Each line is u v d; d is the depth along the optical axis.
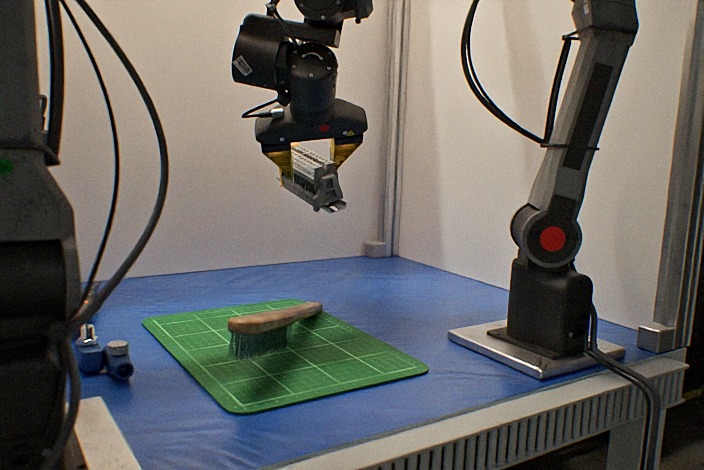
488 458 0.540
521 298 0.692
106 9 0.899
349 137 0.791
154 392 0.569
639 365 0.688
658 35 0.756
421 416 0.540
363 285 0.983
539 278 0.678
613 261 0.825
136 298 0.866
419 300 0.908
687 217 0.709
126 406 0.539
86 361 0.597
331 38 0.668
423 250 1.153
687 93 0.701
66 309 0.415
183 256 1.017
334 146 0.801
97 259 0.441
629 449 0.760
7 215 0.399
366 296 0.919
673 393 0.688
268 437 0.494
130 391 0.569
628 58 0.790
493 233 1.003
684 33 0.729
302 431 0.506
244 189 1.056
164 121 0.967
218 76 1.002
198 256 1.030
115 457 0.435
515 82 0.947
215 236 1.041
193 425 0.510
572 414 0.593
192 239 1.020
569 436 0.596
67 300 0.411
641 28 0.773
